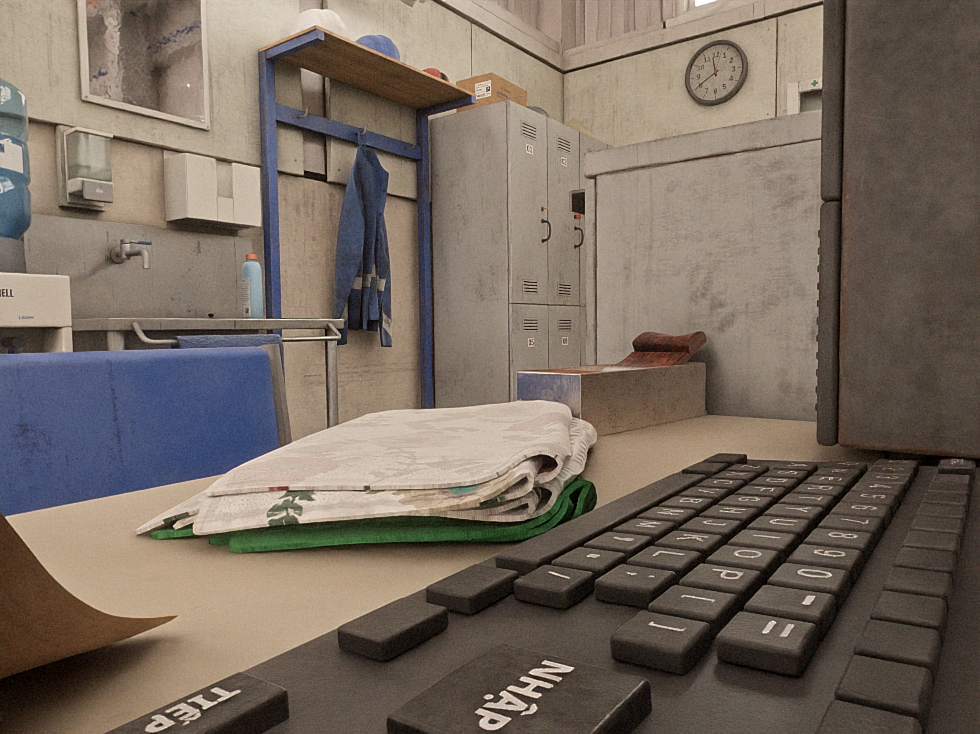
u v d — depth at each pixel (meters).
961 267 0.375
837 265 0.412
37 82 1.897
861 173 0.401
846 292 0.409
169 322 1.730
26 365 0.511
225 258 2.374
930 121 0.380
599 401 0.533
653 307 0.710
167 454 0.580
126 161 2.123
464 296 3.115
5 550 0.129
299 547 0.262
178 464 0.585
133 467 0.558
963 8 0.368
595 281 0.754
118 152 2.103
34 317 1.549
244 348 0.650
